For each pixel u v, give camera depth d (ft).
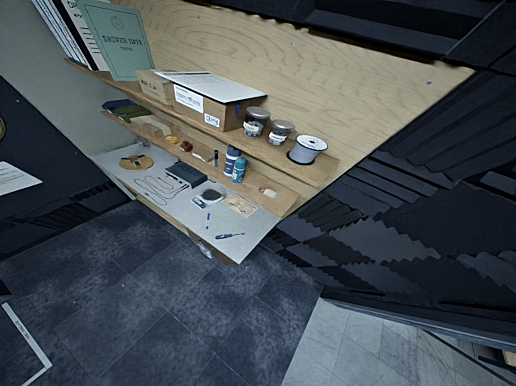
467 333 2.208
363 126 1.475
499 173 1.204
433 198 1.520
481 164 1.182
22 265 4.072
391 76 1.161
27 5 1.988
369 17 1.020
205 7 1.491
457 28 0.871
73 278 4.081
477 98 0.990
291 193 2.585
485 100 0.955
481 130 1.050
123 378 3.171
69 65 2.566
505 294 1.775
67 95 2.789
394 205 1.763
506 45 0.831
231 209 3.448
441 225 1.622
